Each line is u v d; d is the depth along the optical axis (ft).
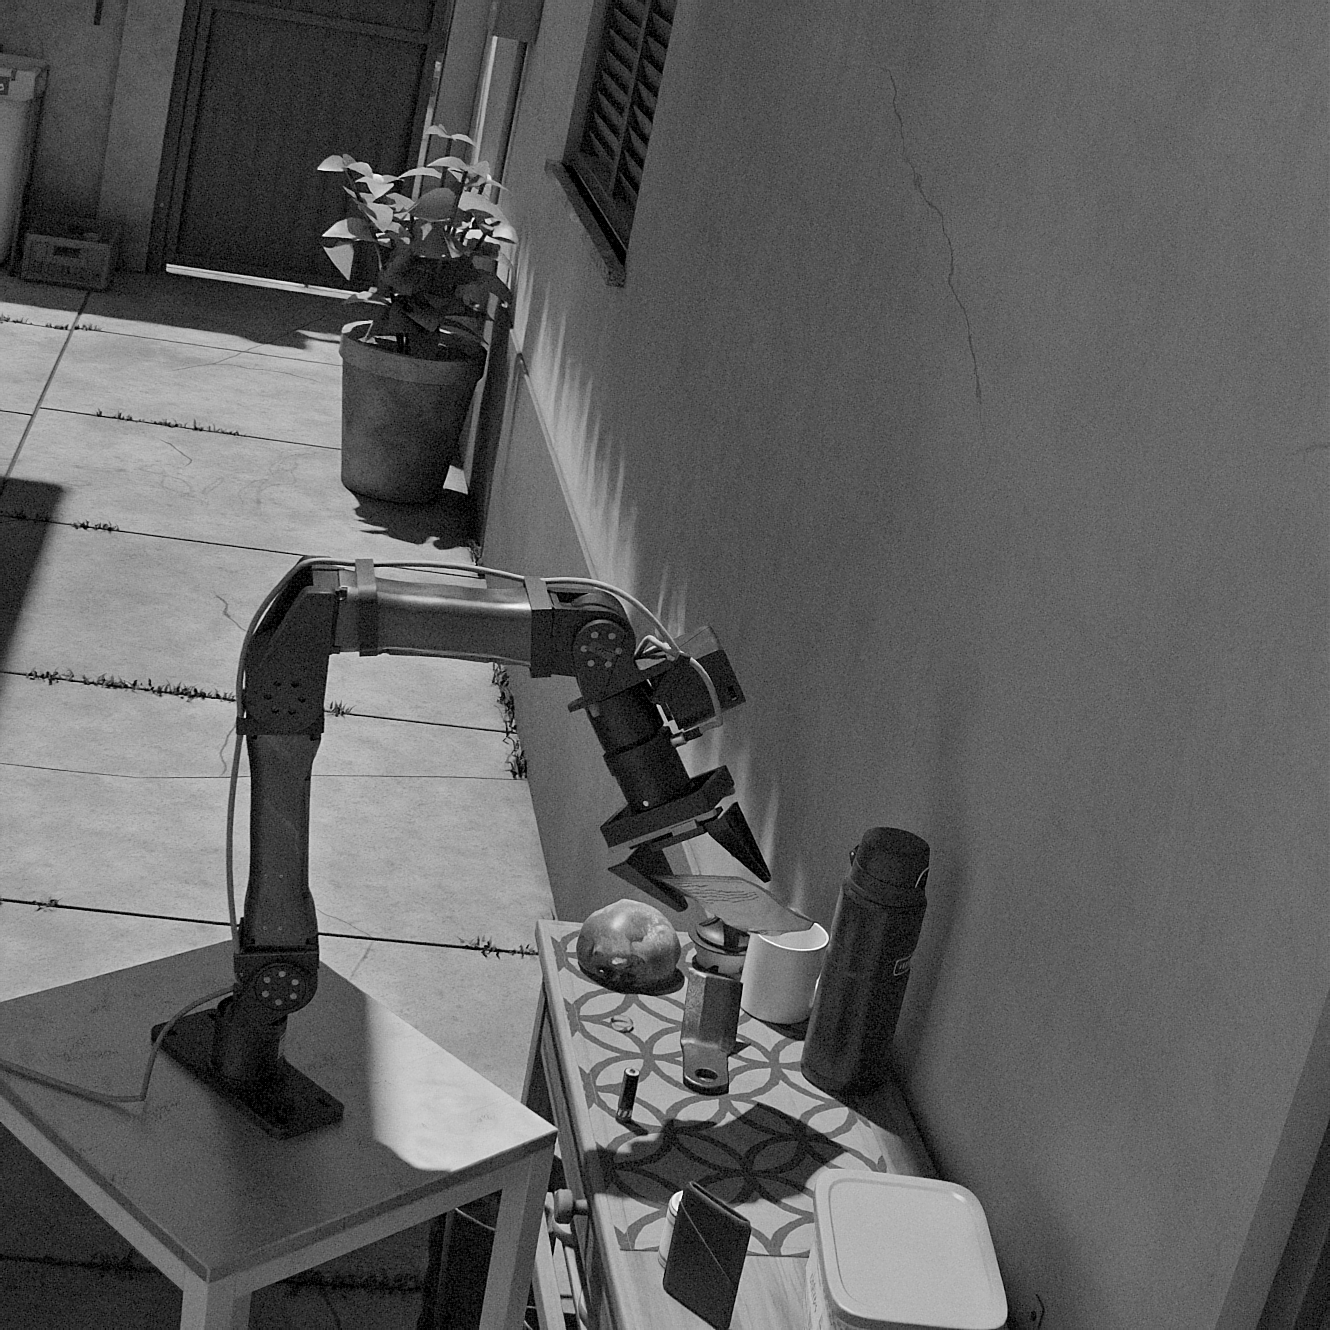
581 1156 6.008
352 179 18.564
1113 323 5.974
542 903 12.922
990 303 6.967
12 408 19.460
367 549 18.085
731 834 5.915
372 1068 6.238
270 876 5.761
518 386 17.633
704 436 10.774
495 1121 6.135
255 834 5.721
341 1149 5.817
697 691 5.917
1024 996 5.945
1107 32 6.293
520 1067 11.143
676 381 11.628
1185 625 5.295
